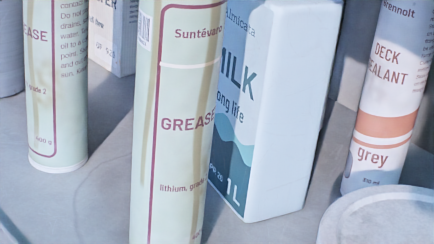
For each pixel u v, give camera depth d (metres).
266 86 0.490
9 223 0.522
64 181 0.580
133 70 0.769
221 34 0.413
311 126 0.530
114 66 0.761
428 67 0.529
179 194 0.453
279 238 0.542
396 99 0.533
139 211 0.468
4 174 0.579
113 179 0.590
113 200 0.564
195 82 0.413
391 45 0.516
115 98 0.719
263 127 0.508
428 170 0.654
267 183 0.538
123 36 0.738
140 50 0.415
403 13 0.501
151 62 0.409
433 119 0.750
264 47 0.480
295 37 0.478
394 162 0.565
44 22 0.518
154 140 0.433
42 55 0.533
